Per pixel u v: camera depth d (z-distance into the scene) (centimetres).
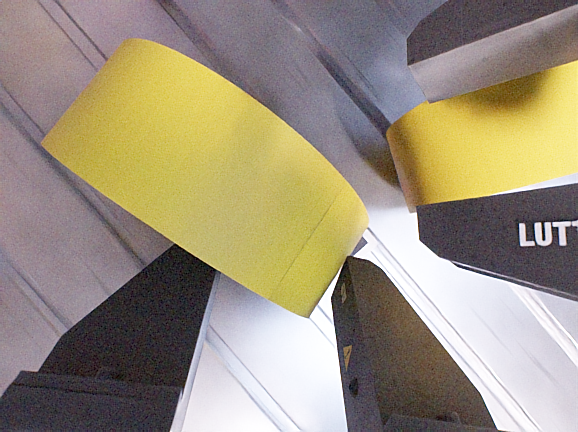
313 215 12.0
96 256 22.5
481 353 25.1
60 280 22.2
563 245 8.1
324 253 12.9
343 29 25.6
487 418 10.0
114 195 10.3
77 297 22.2
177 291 11.4
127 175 10.3
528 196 8.6
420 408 9.8
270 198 11.1
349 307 13.4
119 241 23.2
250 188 10.8
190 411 22.5
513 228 8.7
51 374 7.8
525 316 25.6
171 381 8.9
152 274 11.8
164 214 10.2
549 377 25.5
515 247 8.6
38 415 7.0
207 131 10.6
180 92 10.8
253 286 11.3
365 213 14.1
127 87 11.2
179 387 8.1
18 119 23.7
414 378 10.6
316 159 11.5
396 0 26.2
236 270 10.9
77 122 11.5
